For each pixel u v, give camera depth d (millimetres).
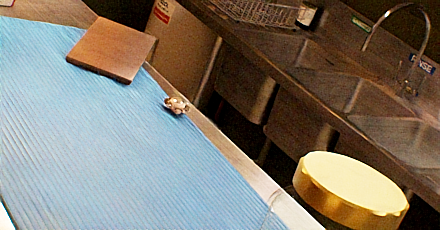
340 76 3739
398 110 3662
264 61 3532
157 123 817
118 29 998
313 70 3633
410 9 3786
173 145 786
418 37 3747
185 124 839
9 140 684
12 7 971
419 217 3221
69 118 759
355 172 532
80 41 918
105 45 935
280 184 4351
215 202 715
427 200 2893
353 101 3838
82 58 877
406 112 3630
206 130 855
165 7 4352
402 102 3681
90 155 711
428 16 3555
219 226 681
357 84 3815
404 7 3442
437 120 3627
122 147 745
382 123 3410
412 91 3681
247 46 3615
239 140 4602
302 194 505
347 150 3224
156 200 683
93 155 713
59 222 604
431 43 3694
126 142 757
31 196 622
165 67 4402
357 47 3986
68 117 760
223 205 716
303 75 3604
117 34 981
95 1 4949
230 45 3758
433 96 3654
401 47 3794
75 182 662
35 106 756
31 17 964
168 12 4340
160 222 654
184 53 4363
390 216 497
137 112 823
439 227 3346
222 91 3798
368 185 520
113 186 678
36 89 788
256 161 4364
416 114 3597
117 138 757
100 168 697
